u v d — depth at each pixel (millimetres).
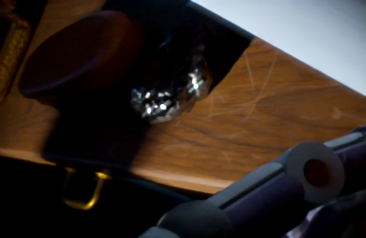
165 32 525
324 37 202
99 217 2349
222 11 203
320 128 339
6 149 742
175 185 470
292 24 199
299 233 269
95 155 545
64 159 599
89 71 492
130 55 482
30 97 590
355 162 212
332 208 222
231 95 416
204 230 189
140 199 1052
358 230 216
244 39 428
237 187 201
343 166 210
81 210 2327
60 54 547
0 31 952
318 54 211
